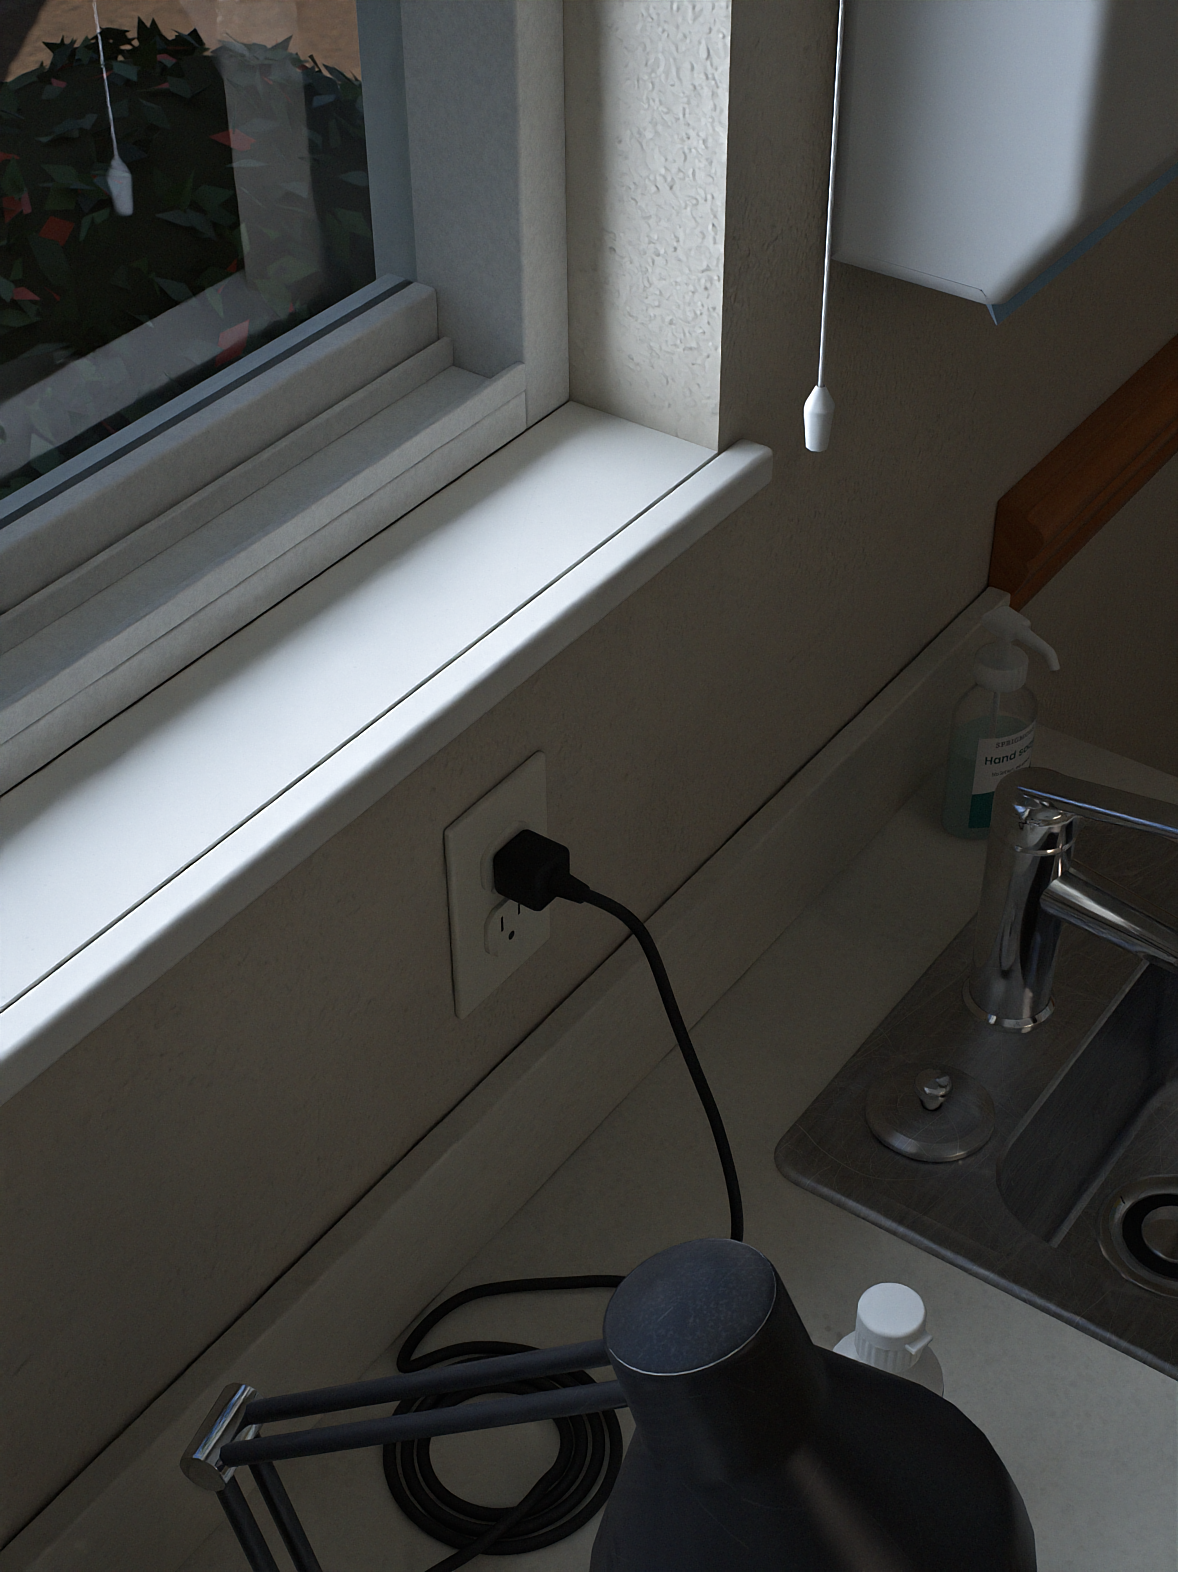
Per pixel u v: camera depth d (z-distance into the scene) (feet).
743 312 3.401
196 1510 3.237
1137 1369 3.510
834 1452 2.065
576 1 3.209
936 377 4.078
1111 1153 4.341
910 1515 2.078
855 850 4.442
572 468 3.461
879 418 3.941
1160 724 6.172
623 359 3.510
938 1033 4.067
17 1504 2.961
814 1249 3.699
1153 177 3.614
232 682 3.042
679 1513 2.073
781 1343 2.023
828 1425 2.073
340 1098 3.266
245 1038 3.004
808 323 3.588
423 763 3.120
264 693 3.022
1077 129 3.169
